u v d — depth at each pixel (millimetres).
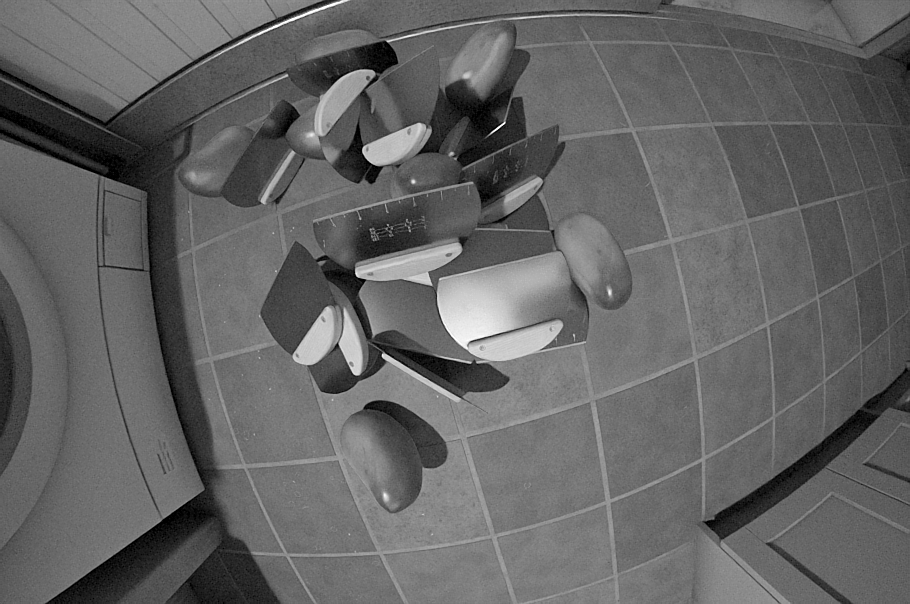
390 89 309
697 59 448
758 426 426
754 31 453
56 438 175
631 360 430
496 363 430
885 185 444
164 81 331
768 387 428
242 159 328
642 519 421
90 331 279
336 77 379
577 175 439
